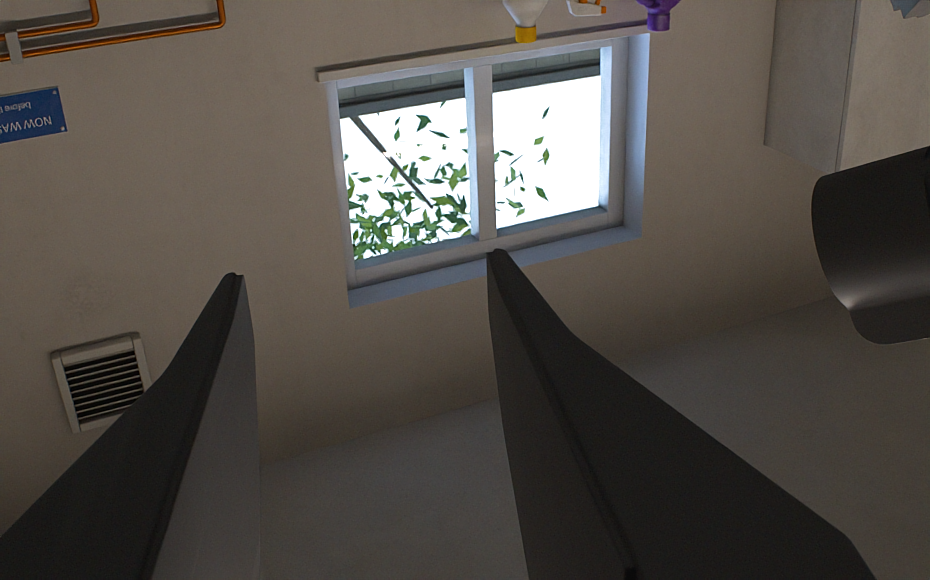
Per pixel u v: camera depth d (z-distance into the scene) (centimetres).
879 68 249.1
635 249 280.5
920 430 257.1
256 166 221.6
